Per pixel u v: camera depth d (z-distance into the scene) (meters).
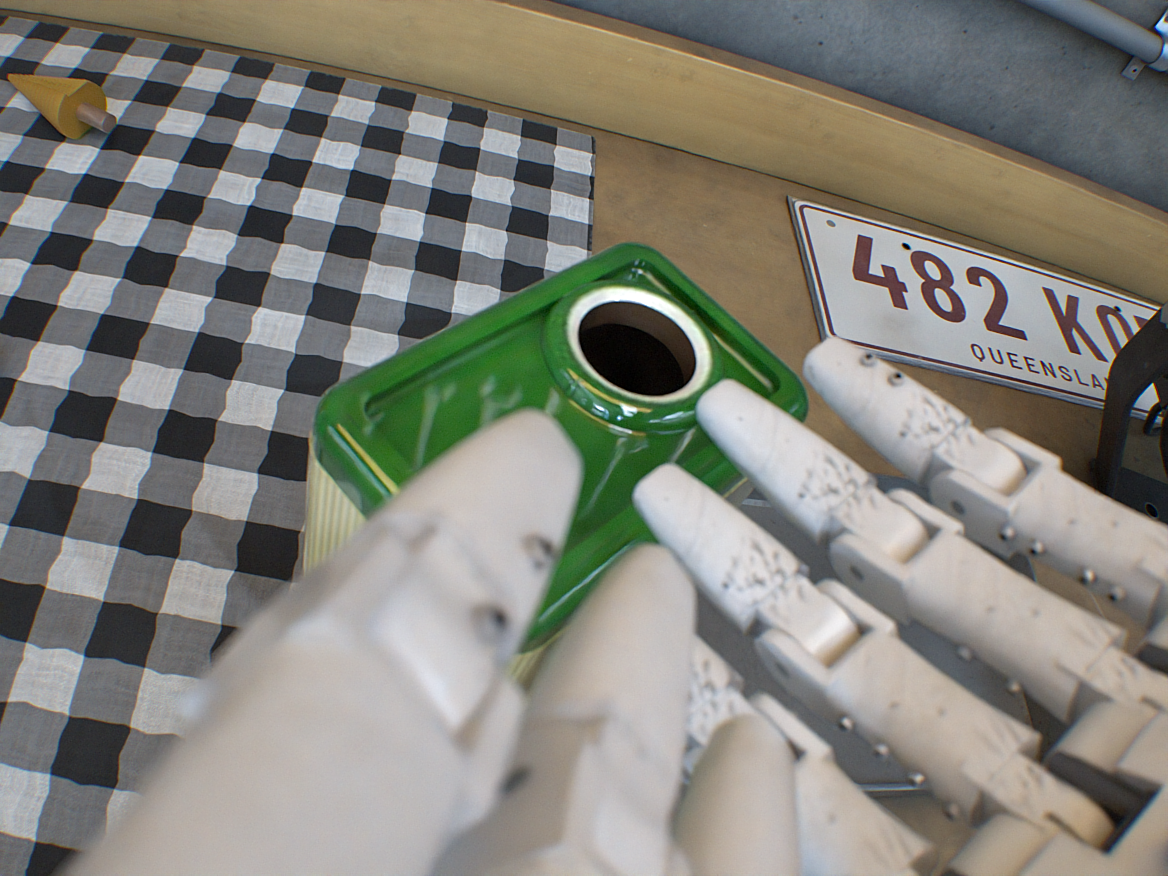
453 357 0.192
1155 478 0.533
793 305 0.524
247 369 0.390
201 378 0.380
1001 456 0.138
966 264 0.605
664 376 0.248
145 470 0.347
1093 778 0.093
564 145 0.554
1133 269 0.647
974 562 0.124
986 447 0.140
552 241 0.496
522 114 0.563
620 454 0.192
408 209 0.479
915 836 0.100
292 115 0.501
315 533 0.199
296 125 0.497
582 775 0.057
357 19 0.514
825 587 0.131
